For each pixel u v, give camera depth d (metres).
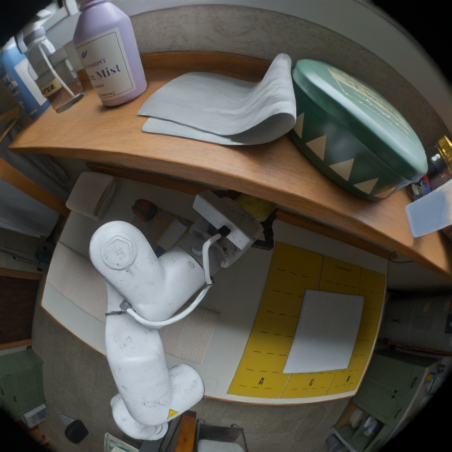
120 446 0.357
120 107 0.152
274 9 0.072
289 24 0.090
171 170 0.135
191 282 0.209
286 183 0.118
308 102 0.090
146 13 0.095
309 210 0.125
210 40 0.143
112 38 0.072
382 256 0.537
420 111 0.080
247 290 0.524
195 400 0.181
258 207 0.331
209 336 0.466
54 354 1.031
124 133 0.135
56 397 0.786
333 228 0.530
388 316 1.017
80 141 0.135
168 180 0.577
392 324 0.915
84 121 0.148
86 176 0.566
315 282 0.520
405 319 0.776
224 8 0.089
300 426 0.823
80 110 0.159
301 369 0.414
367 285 0.507
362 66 0.095
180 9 0.093
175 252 0.221
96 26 0.051
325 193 0.116
